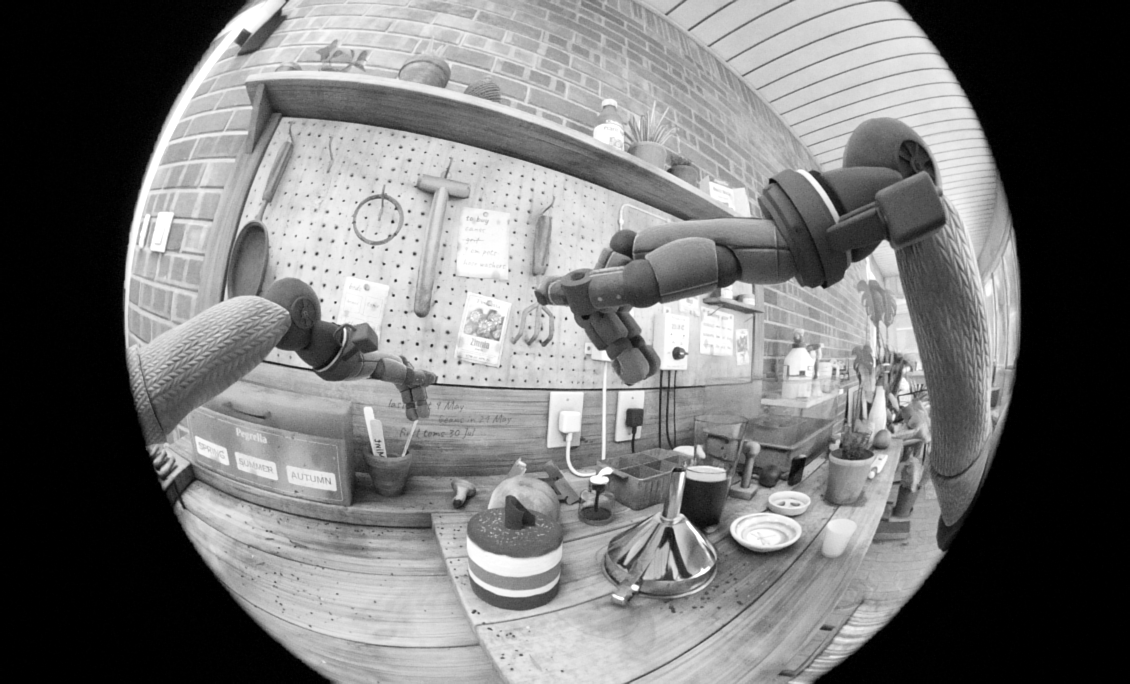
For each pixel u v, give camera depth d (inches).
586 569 10.54
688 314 32.70
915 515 31.86
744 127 49.75
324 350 9.75
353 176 17.96
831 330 64.98
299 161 15.67
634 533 10.90
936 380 3.60
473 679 4.12
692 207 30.80
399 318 19.32
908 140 2.86
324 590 5.80
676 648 5.30
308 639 2.40
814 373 44.78
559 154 23.93
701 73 45.13
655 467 20.21
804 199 4.53
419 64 16.66
